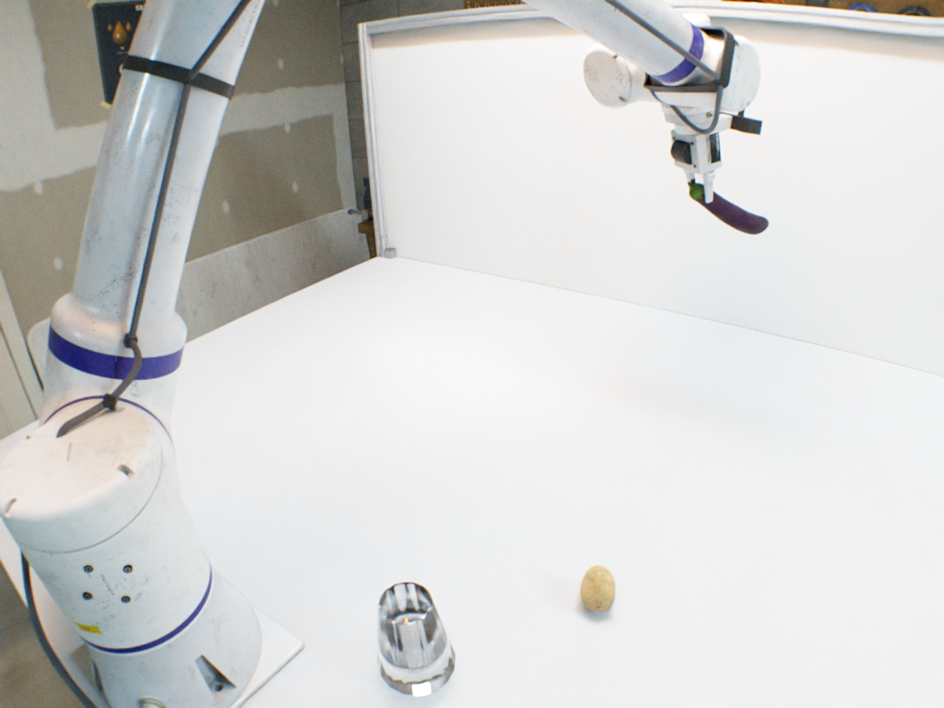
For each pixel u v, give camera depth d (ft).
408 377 3.553
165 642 1.418
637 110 3.834
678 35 1.918
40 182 5.517
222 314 8.013
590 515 2.432
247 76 7.540
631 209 4.182
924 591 1.835
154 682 1.423
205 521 2.411
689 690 1.643
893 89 2.824
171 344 1.809
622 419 3.076
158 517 1.368
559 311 4.388
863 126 3.029
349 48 8.739
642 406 3.181
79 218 6.076
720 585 2.030
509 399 3.296
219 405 3.300
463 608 2.013
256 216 8.407
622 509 2.454
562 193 4.443
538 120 4.286
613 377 3.479
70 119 5.604
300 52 8.168
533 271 4.901
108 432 1.407
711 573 2.089
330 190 9.520
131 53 1.462
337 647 1.852
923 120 2.793
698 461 2.720
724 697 1.600
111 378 1.654
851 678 1.573
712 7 3.173
